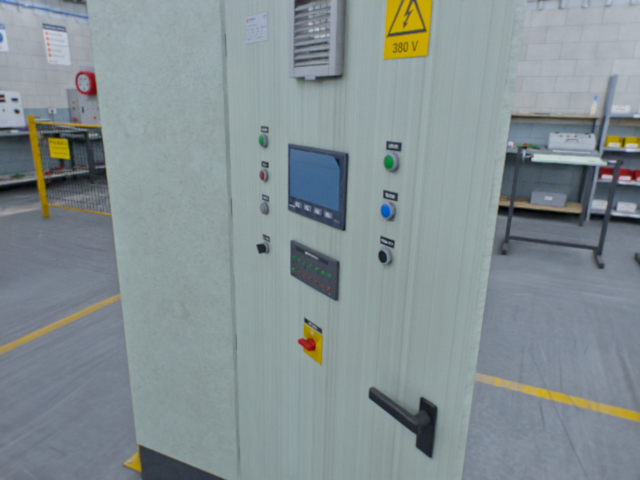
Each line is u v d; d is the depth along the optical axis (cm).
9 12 694.5
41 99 755.5
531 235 535.3
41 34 741.6
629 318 332.0
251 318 128.3
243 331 134.2
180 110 127.3
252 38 104.4
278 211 107.0
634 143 568.6
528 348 287.7
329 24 79.7
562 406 233.5
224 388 147.9
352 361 92.2
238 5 107.5
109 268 404.1
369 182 79.9
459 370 69.9
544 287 384.2
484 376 257.1
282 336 114.9
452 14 61.5
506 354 280.2
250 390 136.5
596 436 213.2
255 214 116.7
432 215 69.5
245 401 141.0
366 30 74.9
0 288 358.3
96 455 195.1
